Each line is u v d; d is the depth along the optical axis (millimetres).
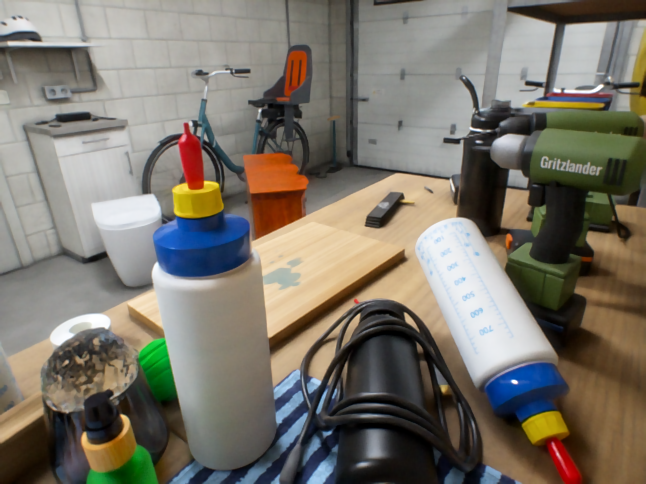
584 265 647
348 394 354
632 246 755
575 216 457
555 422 353
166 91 3322
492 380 382
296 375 461
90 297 2386
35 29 2322
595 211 820
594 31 3328
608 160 403
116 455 266
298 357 495
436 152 4448
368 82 4642
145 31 3082
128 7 2948
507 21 3659
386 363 366
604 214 814
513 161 481
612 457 363
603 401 421
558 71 3561
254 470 355
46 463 371
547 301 490
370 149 4916
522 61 3693
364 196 1069
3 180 2562
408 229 856
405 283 652
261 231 2235
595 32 3327
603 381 447
